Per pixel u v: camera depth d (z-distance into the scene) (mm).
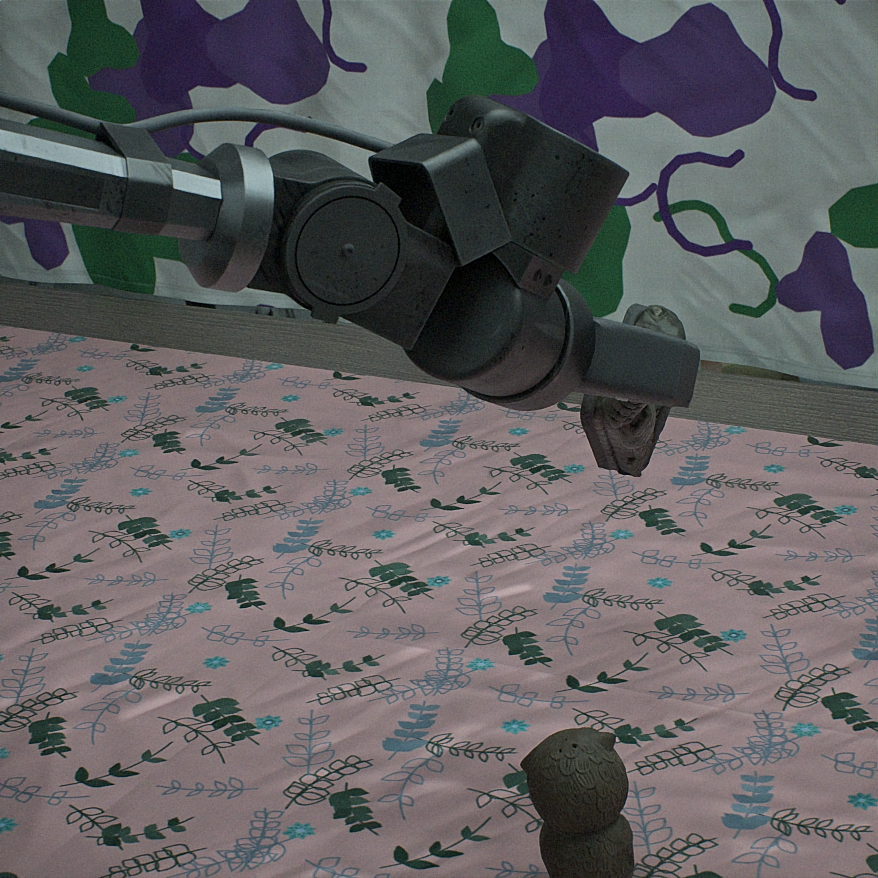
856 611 1230
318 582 1304
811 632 1210
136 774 1107
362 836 1042
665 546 1324
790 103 1516
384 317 869
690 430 1494
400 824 1050
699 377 1591
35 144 799
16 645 1249
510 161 876
